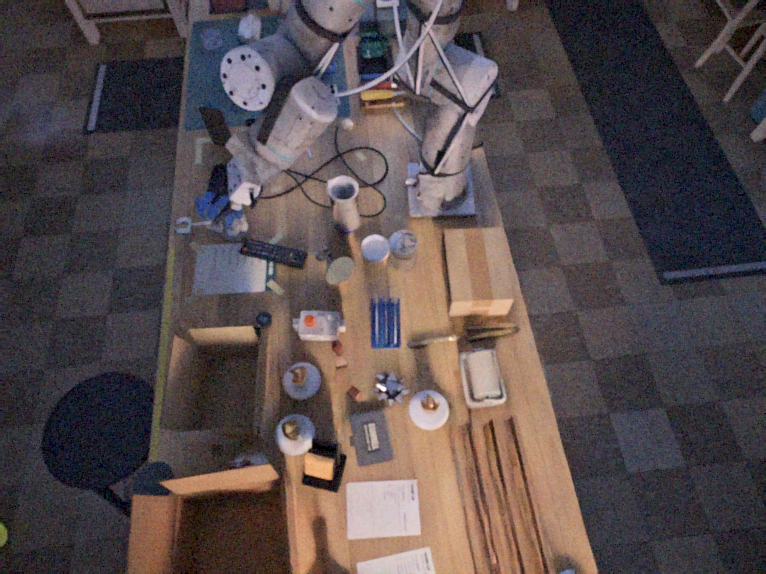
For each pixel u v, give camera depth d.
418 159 1.490
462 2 0.985
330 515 1.056
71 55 3.038
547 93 2.866
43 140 2.734
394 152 1.503
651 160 2.634
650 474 1.940
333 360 1.210
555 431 1.130
